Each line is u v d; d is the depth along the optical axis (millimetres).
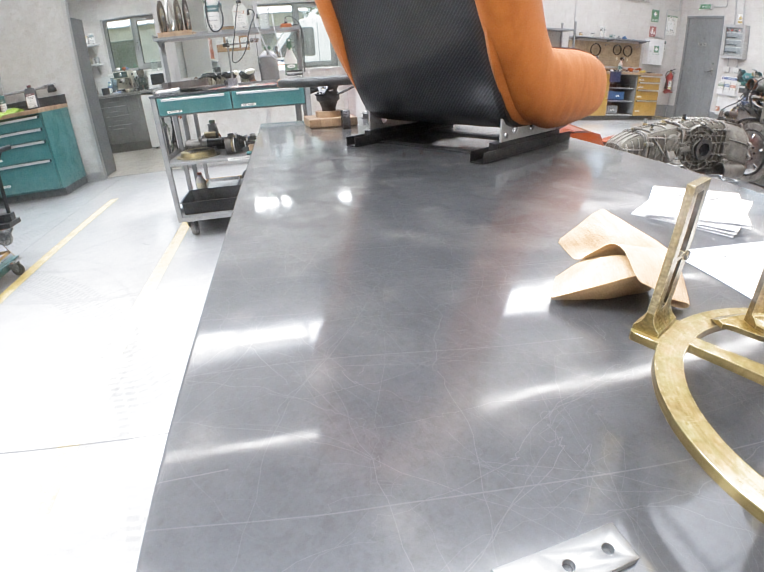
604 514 186
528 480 206
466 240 490
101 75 6343
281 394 269
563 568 162
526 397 258
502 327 328
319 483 210
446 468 215
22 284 2253
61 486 1071
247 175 843
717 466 155
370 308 361
